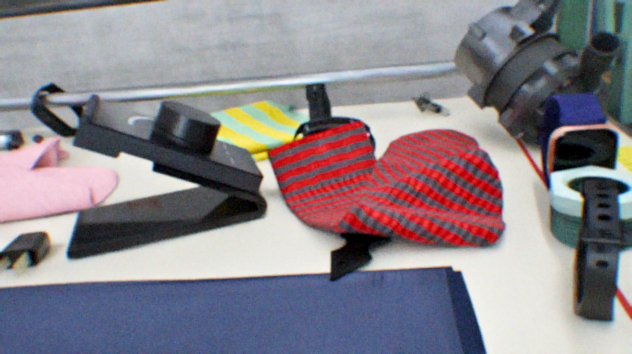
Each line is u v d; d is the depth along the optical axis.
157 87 0.619
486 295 0.269
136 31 2.656
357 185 0.402
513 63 0.429
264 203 0.375
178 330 0.262
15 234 0.402
